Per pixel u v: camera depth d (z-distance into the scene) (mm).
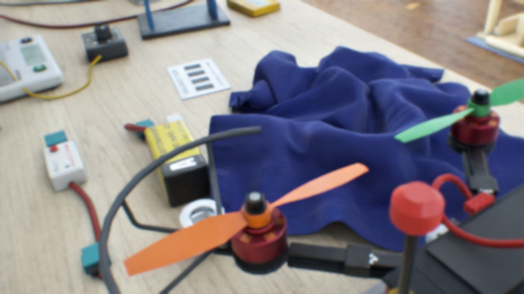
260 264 227
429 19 2649
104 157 417
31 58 559
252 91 445
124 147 428
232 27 655
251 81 517
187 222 304
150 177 389
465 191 218
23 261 321
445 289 179
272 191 345
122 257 318
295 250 231
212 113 467
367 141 341
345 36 602
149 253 206
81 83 542
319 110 418
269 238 219
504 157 371
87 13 748
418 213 134
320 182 238
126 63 579
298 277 295
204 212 321
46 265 317
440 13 2713
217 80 522
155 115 471
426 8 2794
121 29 678
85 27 695
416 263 190
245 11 690
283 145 363
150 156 402
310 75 452
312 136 363
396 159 334
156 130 385
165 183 340
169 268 308
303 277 294
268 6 684
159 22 668
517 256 187
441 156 377
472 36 2420
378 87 427
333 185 234
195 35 640
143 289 295
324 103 417
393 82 424
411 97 407
